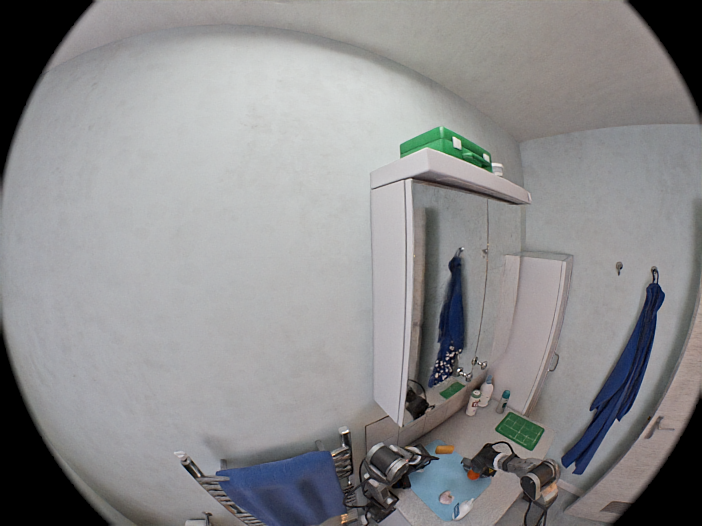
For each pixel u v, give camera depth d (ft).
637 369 1.068
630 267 1.583
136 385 0.833
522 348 2.630
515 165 3.130
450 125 2.127
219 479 0.858
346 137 1.534
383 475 1.094
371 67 1.564
